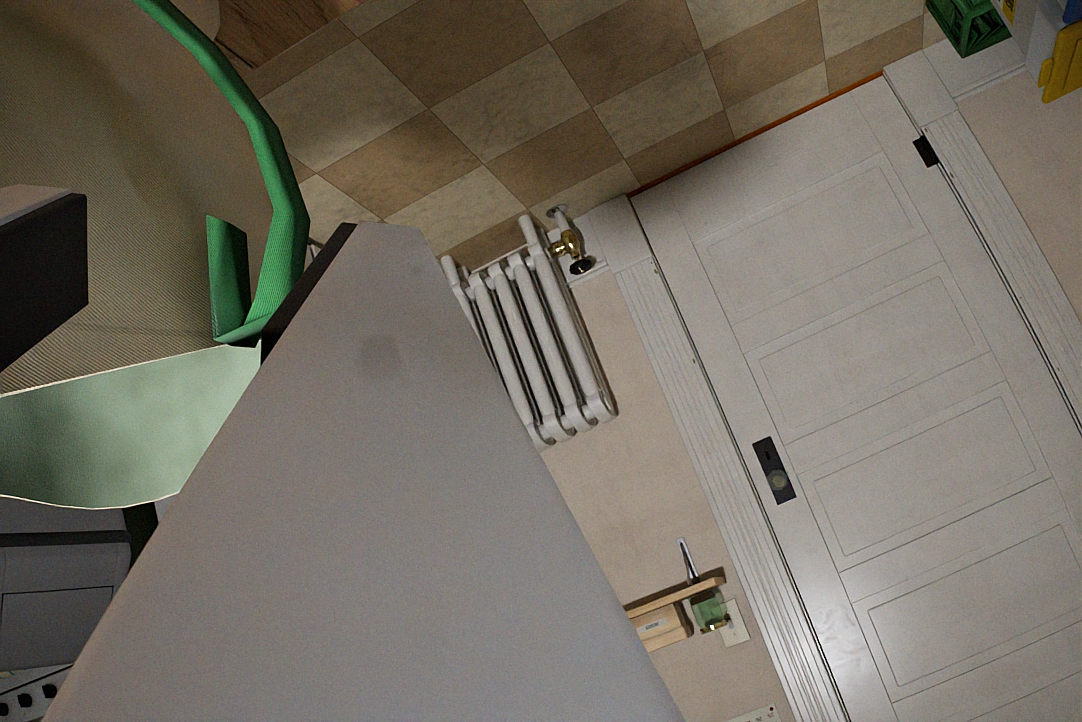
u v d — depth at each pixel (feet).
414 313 0.203
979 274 7.251
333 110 5.911
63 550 5.706
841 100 7.992
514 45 5.959
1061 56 5.182
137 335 1.066
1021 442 6.875
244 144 1.457
